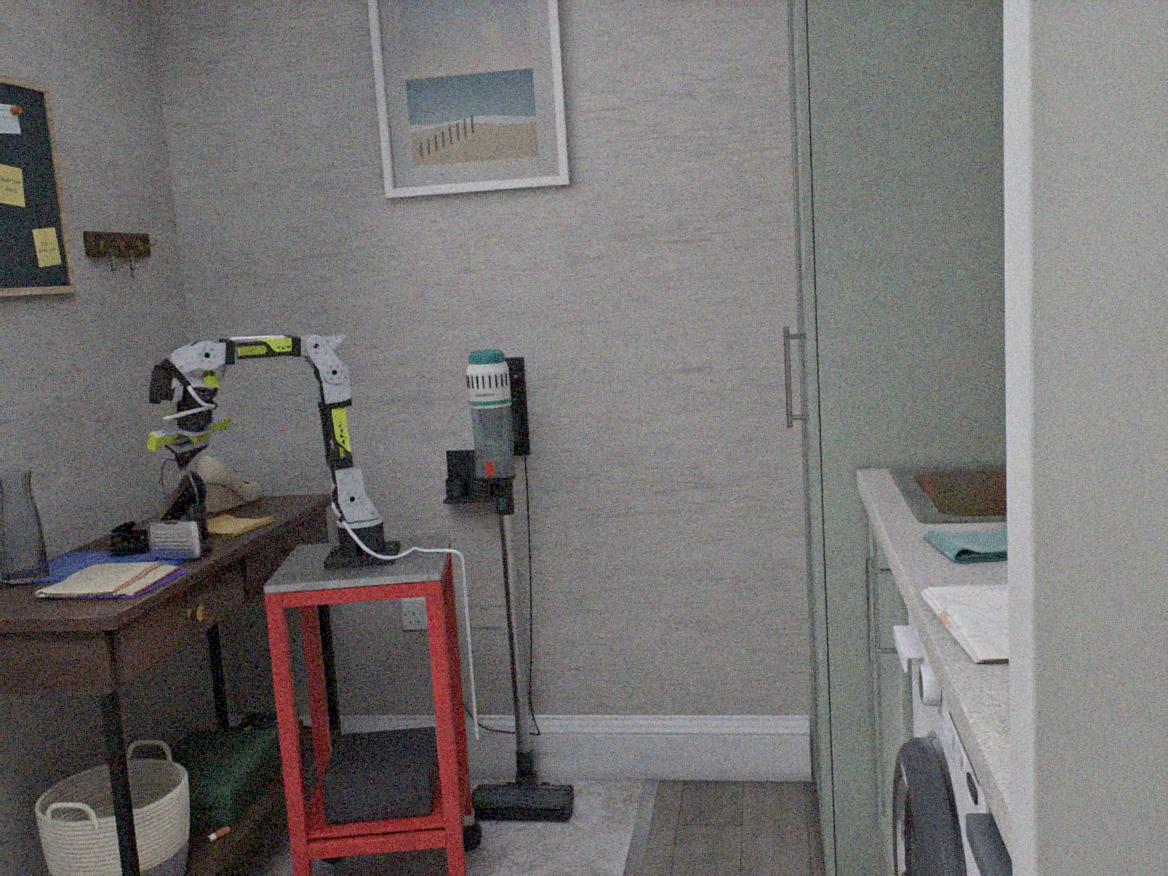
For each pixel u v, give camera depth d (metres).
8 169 2.271
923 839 1.341
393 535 2.969
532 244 2.795
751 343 2.749
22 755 2.263
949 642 1.212
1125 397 0.432
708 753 2.906
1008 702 1.046
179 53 2.860
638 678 2.924
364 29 2.779
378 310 2.882
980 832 1.051
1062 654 0.450
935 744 1.561
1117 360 0.430
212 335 2.962
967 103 2.079
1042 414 0.437
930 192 2.112
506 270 2.815
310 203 2.867
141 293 2.754
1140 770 0.452
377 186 2.833
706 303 2.751
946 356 2.152
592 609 2.915
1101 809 0.457
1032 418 0.439
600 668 2.936
